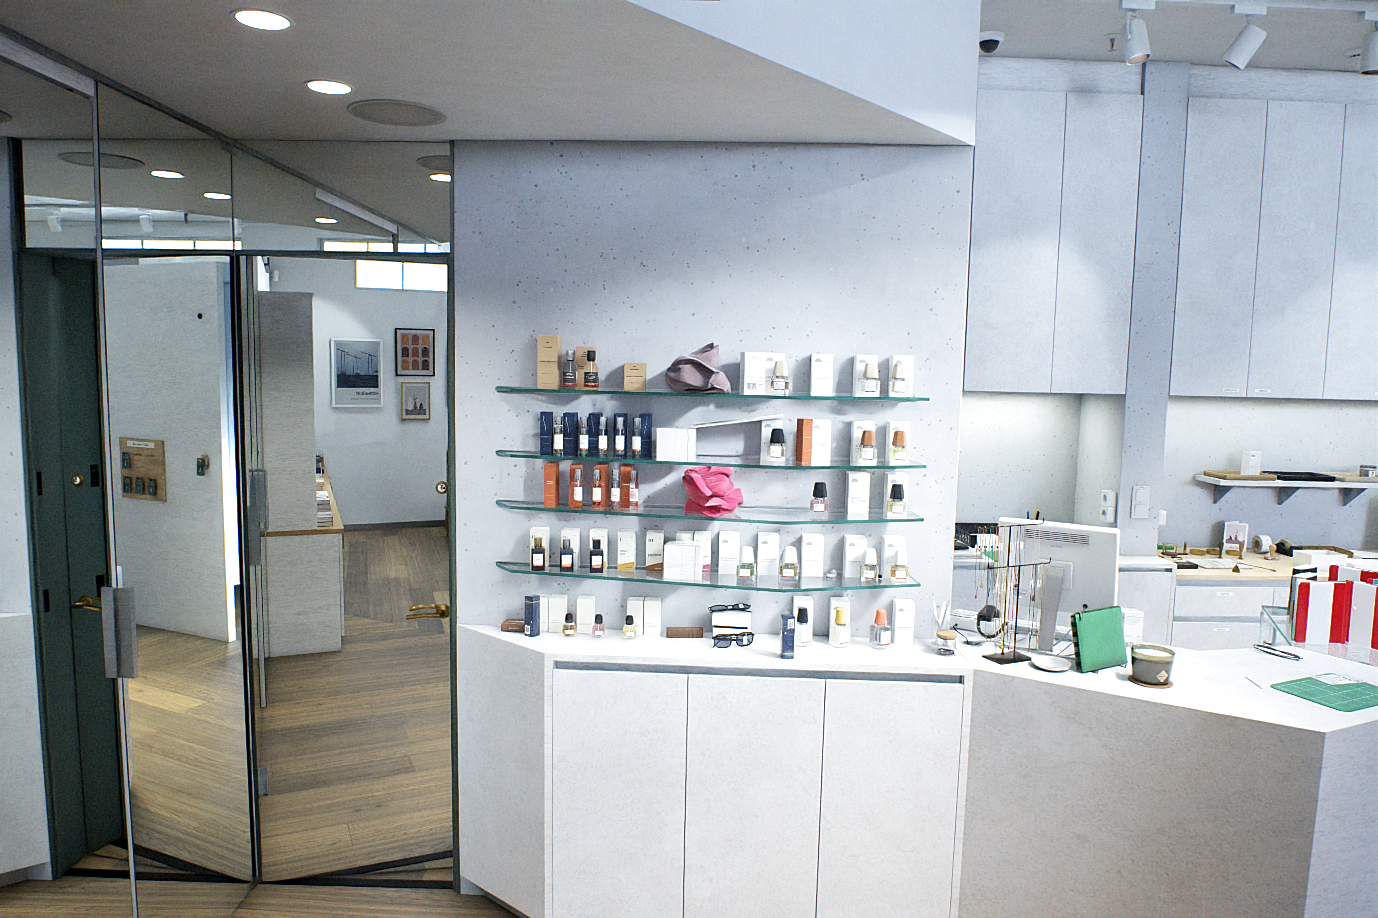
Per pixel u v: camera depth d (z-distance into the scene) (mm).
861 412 2879
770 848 2758
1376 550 4716
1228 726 2325
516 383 2914
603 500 2863
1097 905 2531
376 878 3186
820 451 2828
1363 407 4657
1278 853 2285
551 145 2831
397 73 2180
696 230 2841
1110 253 4099
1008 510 4698
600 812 2775
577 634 2922
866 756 2712
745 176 2817
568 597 2981
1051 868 2591
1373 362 4162
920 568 2924
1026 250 4093
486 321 2897
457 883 3105
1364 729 2278
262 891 3084
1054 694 2550
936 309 2836
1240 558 4429
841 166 2802
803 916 2776
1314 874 2261
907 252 2821
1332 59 3908
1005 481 4681
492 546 2973
